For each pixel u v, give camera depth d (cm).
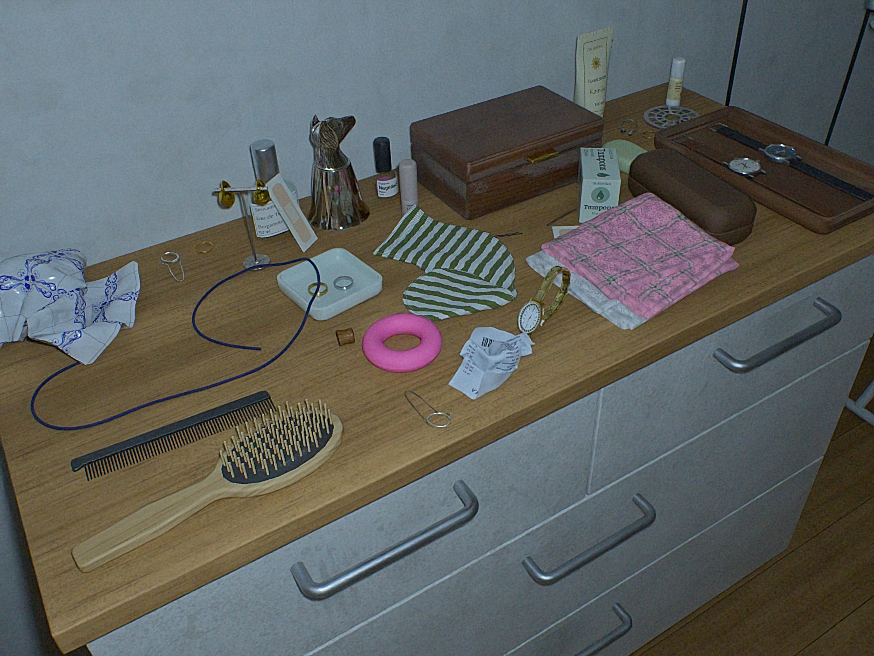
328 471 64.6
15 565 106.1
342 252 86.6
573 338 76.4
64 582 57.4
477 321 78.9
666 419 88.1
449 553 78.8
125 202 87.8
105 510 62.3
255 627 68.4
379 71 95.8
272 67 88.5
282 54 88.3
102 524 61.3
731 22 123.8
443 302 80.7
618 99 118.2
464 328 78.1
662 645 136.7
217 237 92.5
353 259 85.3
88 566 57.5
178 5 79.9
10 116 77.2
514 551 85.7
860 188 94.9
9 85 75.7
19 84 76.1
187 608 62.5
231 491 62.3
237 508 62.1
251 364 75.1
